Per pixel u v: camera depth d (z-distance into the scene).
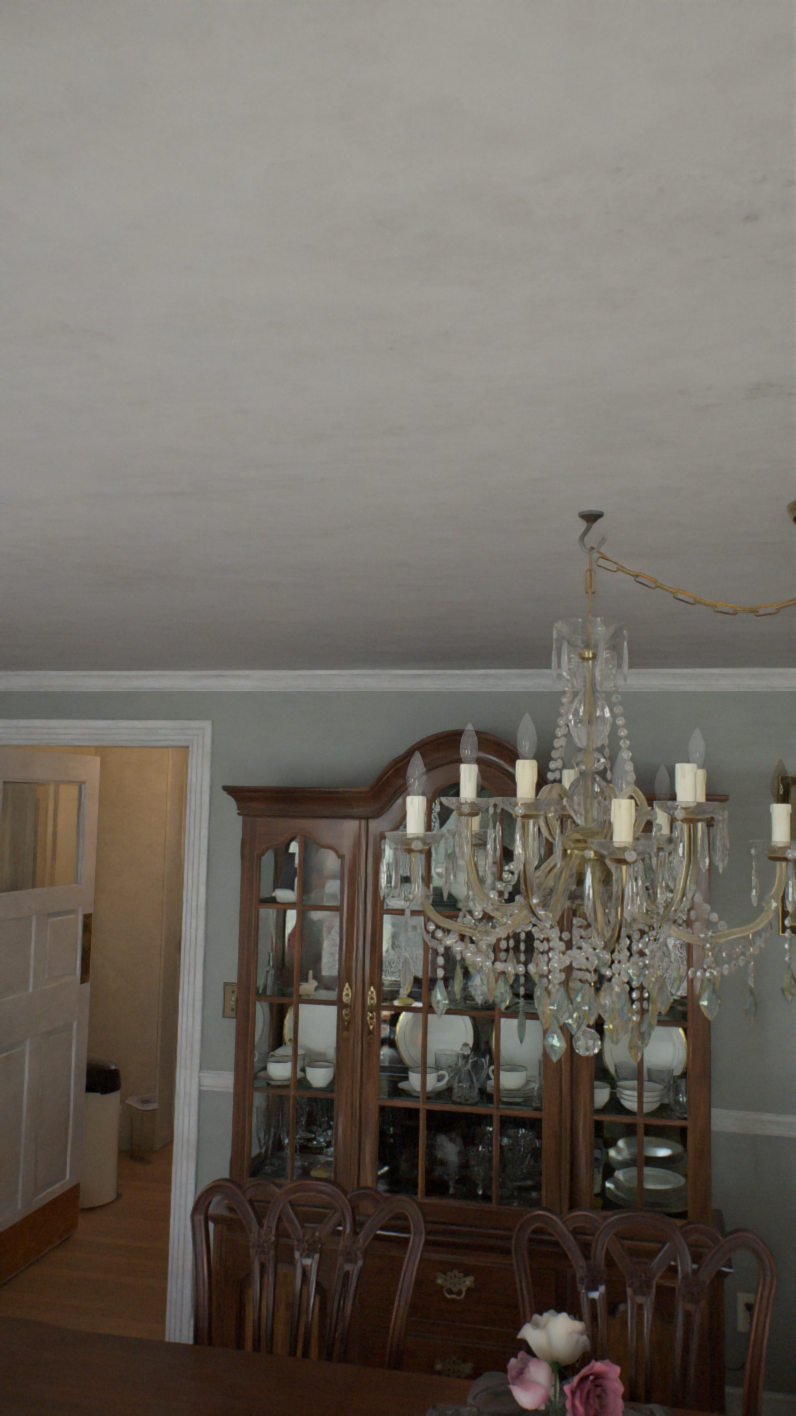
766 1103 3.533
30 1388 2.091
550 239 0.911
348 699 3.920
